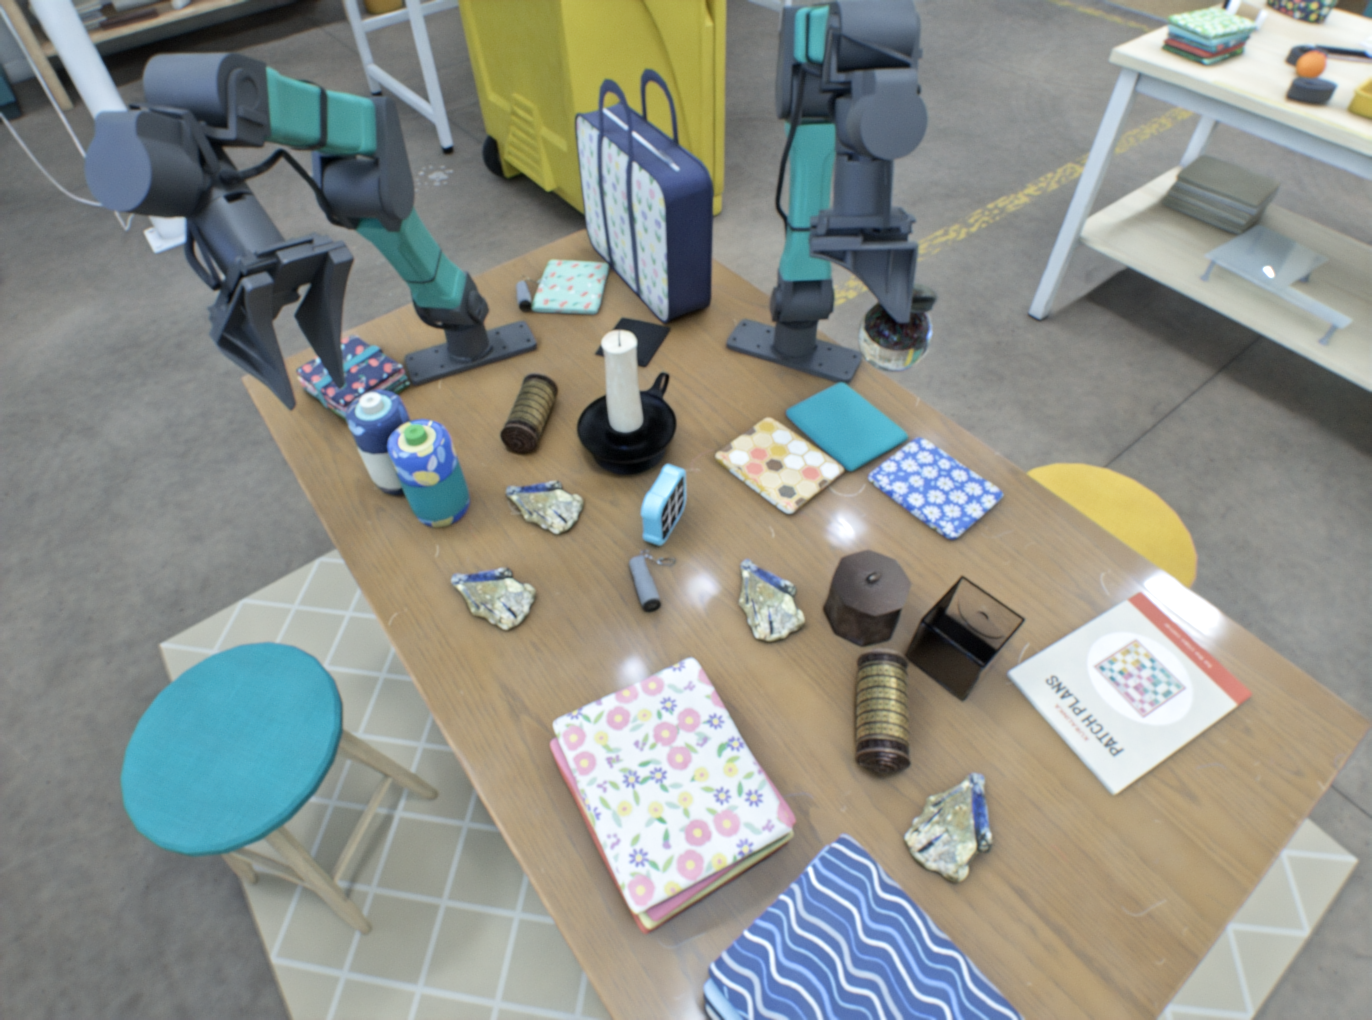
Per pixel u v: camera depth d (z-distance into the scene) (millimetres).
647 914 655
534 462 1043
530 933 1342
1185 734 754
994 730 774
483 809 1487
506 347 1189
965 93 3483
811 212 974
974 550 918
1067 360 2260
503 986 1290
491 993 1284
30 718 1653
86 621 1813
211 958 1336
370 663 1704
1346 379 2164
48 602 1853
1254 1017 1199
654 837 669
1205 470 1963
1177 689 785
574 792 742
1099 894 670
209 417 2263
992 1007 550
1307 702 773
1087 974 631
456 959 1320
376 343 1228
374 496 1016
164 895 1407
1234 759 740
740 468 1001
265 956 1336
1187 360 2241
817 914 597
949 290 2504
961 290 2501
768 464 1003
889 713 738
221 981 1312
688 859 655
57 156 3520
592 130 1172
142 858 1452
